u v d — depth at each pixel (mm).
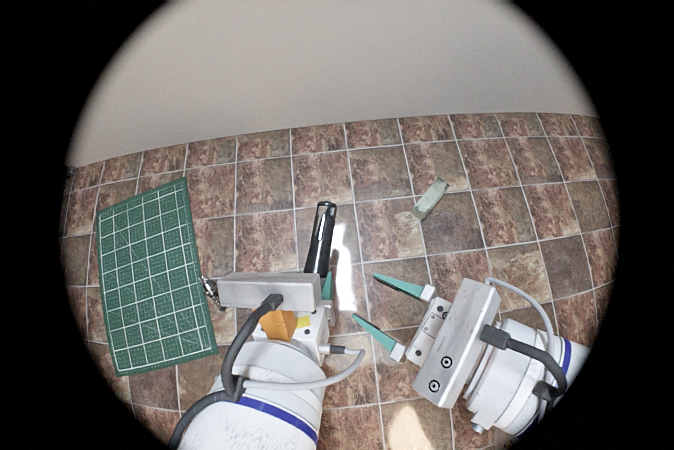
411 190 600
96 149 595
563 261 542
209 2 322
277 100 554
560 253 548
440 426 456
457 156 624
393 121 656
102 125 517
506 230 567
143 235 580
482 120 655
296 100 562
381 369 493
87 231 589
